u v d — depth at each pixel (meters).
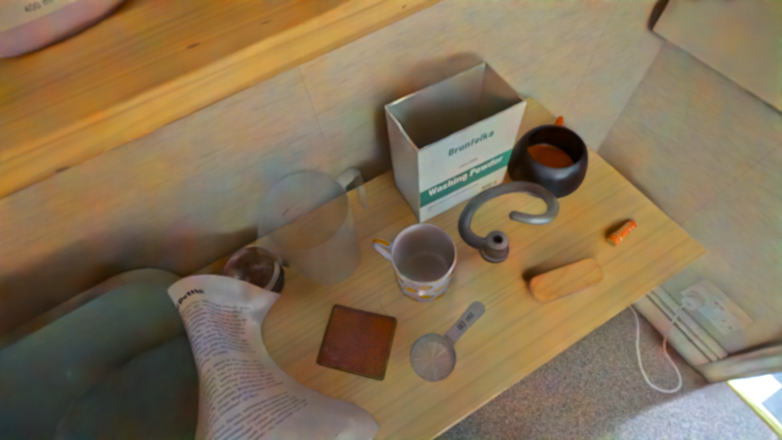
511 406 1.239
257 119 0.450
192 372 0.495
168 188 0.460
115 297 0.430
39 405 0.459
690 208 0.987
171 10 0.194
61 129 0.159
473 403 0.452
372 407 0.460
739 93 0.764
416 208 0.553
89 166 0.389
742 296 0.978
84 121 0.161
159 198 0.465
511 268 0.528
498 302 0.507
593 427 1.191
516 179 0.567
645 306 1.298
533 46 0.614
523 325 0.490
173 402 0.479
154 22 0.190
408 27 0.460
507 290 0.513
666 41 0.839
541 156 0.599
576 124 0.942
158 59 0.175
